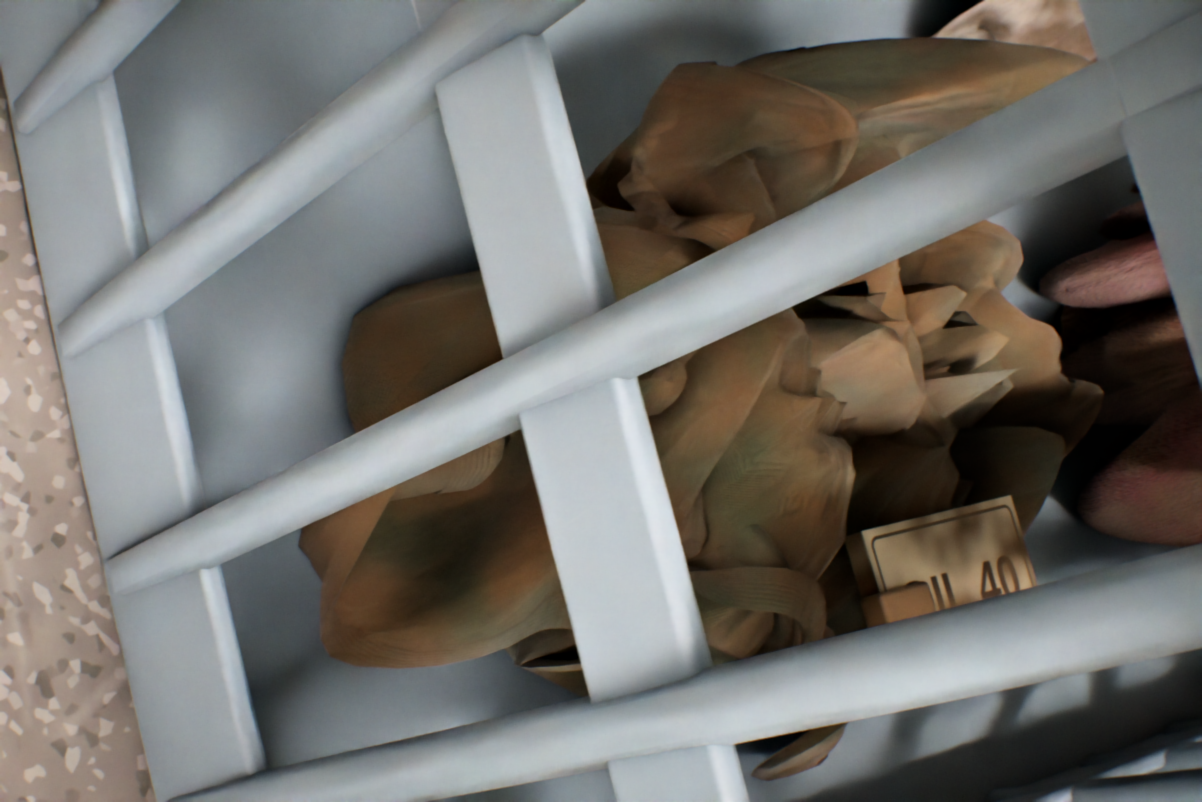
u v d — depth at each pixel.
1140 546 0.523
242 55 0.374
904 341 0.359
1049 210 0.541
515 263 0.231
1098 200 0.560
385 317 0.365
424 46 0.237
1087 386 0.419
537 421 0.231
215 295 0.354
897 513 0.362
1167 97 0.158
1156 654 0.169
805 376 0.301
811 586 0.298
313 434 0.359
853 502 0.361
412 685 0.357
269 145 0.372
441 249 0.393
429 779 0.252
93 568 0.328
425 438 0.245
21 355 0.331
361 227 0.381
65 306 0.327
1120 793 0.415
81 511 0.330
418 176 0.394
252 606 0.340
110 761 0.320
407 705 0.355
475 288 0.358
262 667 0.338
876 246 0.187
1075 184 0.554
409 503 0.350
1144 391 0.468
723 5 0.474
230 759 0.300
